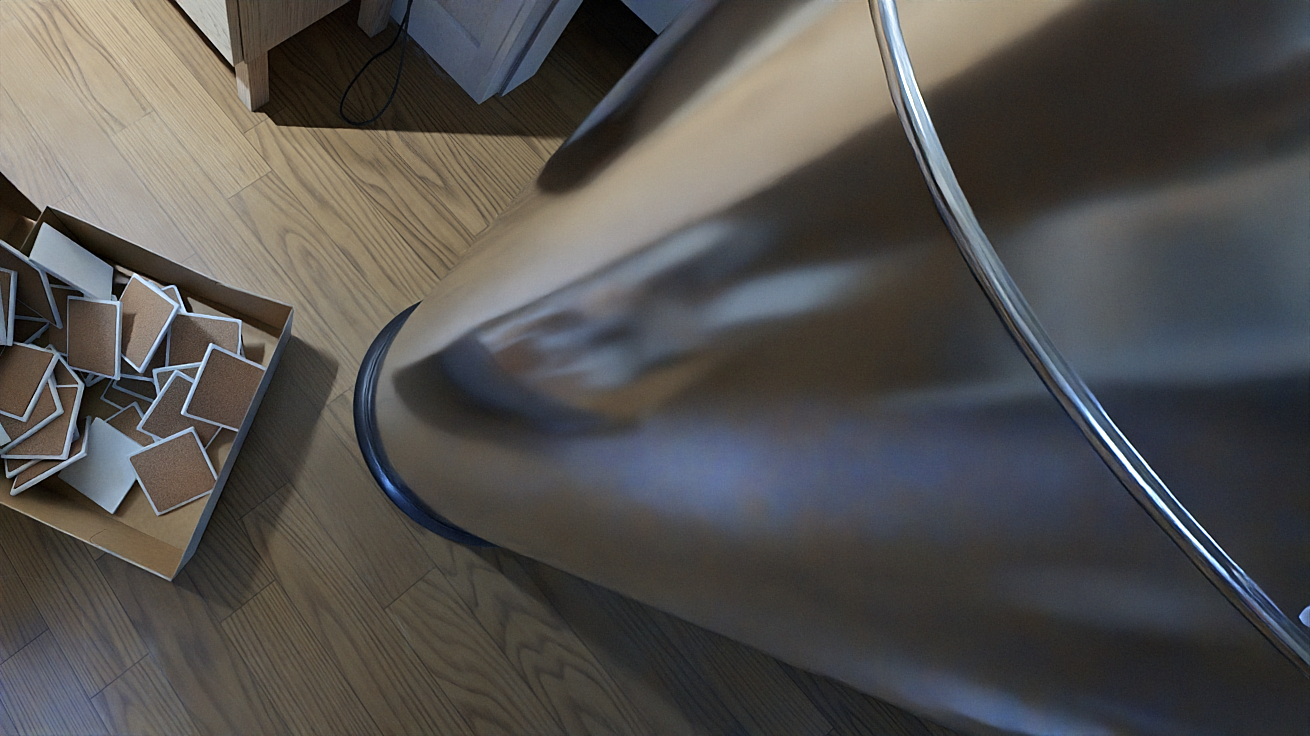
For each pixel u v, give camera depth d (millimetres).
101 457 515
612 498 159
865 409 82
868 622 102
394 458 444
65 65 657
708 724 474
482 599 501
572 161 171
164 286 576
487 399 222
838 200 80
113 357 464
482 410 230
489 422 226
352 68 654
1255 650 57
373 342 554
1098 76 54
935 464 76
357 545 514
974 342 67
